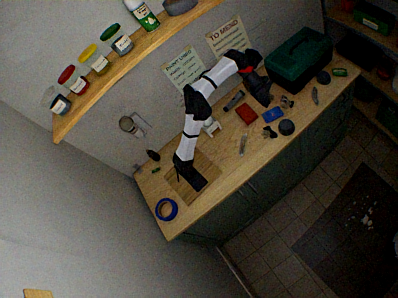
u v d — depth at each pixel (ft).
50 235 1.612
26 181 1.759
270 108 3.493
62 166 2.513
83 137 3.125
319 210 4.890
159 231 3.593
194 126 2.862
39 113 2.469
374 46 3.778
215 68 2.602
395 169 4.195
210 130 3.617
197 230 3.892
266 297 4.549
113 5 2.066
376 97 4.757
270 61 3.221
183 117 3.913
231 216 4.280
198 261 3.915
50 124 2.671
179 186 3.610
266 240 5.196
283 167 3.961
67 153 2.820
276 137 3.247
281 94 3.503
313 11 3.483
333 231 4.512
